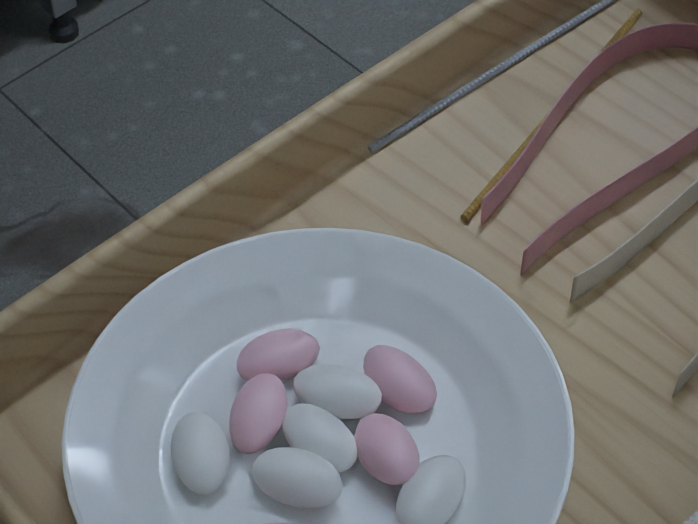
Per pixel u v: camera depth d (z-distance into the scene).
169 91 1.661
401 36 1.712
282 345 0.335
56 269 1.499
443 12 1.738
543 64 0.414
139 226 0.349
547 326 0.355
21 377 0.346
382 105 0.389
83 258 0.343
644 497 0.324
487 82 0.409
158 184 1.571
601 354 0.349
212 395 0.337
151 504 0.316
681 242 0.371
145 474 0.321
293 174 0.379
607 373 0.346
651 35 0.411
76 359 0.351
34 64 1.697
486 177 0.386
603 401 0.341
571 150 0.392
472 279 0.345
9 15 1.755
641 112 0.401
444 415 0.332
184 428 0.322
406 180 0.386
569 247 0.371
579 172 0.387
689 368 0.338
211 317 0.346
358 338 0.346
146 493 0.317
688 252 0.369
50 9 1.673
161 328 0.341
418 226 0.376
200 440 0.319
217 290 0.348
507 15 0.406
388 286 0.349
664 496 0.324
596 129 0.397
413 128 0.398
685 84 0.408
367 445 0.319
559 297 0.361
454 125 0.399
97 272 0.344
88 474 0.314
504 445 0.322
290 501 0.314
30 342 0.341
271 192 0.376
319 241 0.354
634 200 0.380
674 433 0.335
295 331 0.339
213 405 0.335
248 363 0.334
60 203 1.556
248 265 0.351
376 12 1.740
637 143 0.393
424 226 0.376
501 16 0.404
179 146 1.606
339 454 0.318
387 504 0.318
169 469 0.324
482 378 0.335
